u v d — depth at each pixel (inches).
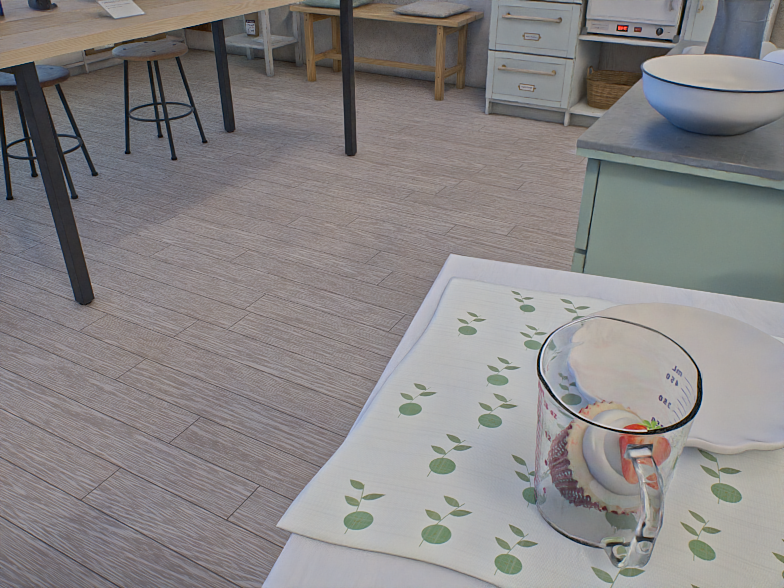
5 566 50.86
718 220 36.65
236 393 67.80
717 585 16.61
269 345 74.75
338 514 18.40
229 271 88.82
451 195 110.01
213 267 89.73
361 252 93.30
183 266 89.96
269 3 93.23
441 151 127.69
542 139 133.46
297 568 17.06
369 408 22.10
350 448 20.55
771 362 23.02
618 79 144.71
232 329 77.41
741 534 17.89
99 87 166.52
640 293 28.32
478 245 95.05
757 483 19.40
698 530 17.98
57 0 90.23
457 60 162.54
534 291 28.32
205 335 76.40
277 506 55.62
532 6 132.48
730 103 35.23
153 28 77.78
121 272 88.61
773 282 36.70
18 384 69.06
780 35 132.09
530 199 108.61
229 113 135.20
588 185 39.35
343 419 64.53
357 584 16.69
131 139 133.56
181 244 95.36
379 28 171.84
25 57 65.83
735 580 16.73
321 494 19.00
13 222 101.44
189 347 74.45
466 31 159.28
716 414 21.03
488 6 156.39
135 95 160.46
